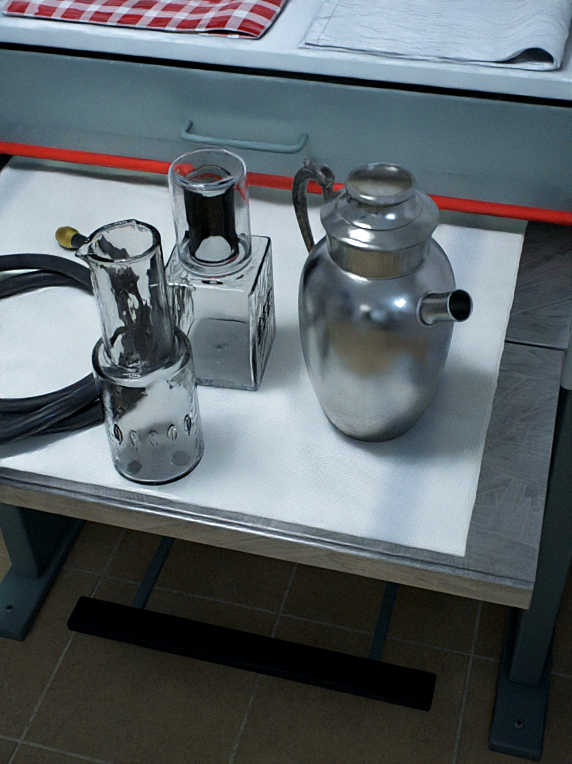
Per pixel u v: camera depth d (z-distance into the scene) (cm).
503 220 125.0
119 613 174.8
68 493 95.7
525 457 97.5
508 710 167.0
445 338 90.4
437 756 164.8
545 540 146.1
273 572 191.6
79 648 180.8
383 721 169.4
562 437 132.9
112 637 172.6
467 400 103.0
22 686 175.7
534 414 101.5
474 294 114.9
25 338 111.5
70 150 131.8
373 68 115.5
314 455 98.1
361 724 169.1
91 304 115.5
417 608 185.1
